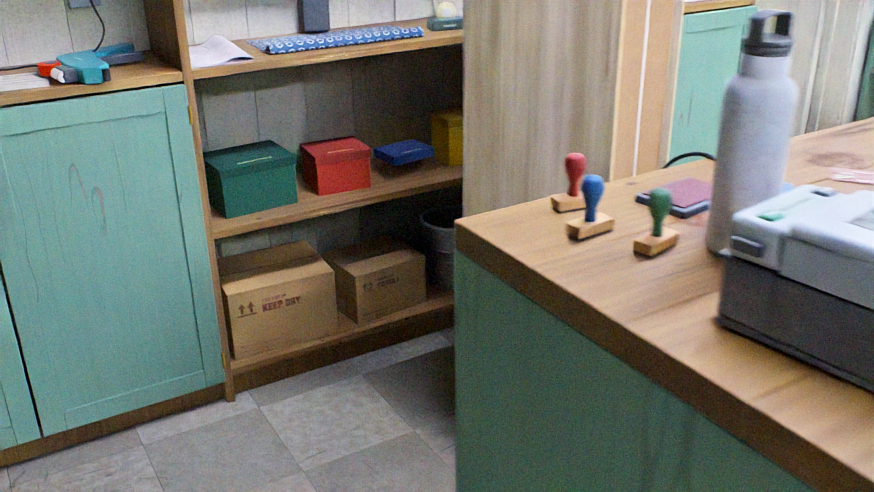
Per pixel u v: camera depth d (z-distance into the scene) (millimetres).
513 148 1746
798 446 678
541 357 975
